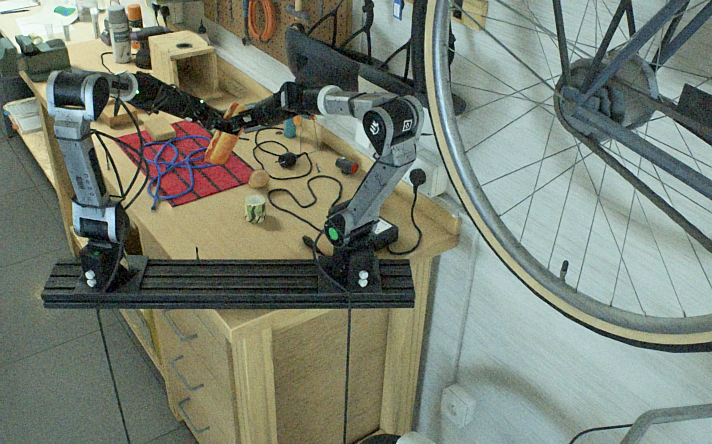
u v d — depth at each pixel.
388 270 1.508
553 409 1.619
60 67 2.440
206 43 2.299
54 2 3.134
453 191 1.679
